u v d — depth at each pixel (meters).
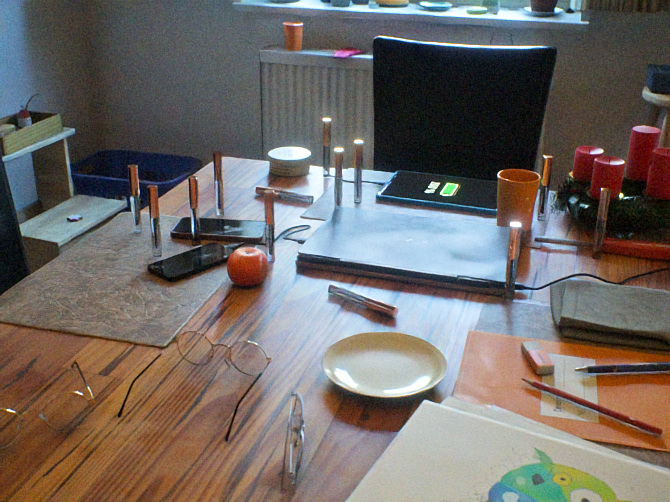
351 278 1.301
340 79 3.079
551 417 0.965
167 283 1.274
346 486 0.856
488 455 0.875
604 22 2.878
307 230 1.477
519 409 0.979
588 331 1.136
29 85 3.167
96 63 3.507
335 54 3.003
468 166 2.047
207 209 1.563
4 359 1.071
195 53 3.360
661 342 1.114
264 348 1.104
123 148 3.627
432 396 1.007
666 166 1.423
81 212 2.935
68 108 3.422
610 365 1.047
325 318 1.182
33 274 1.302
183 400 0.992
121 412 0.959
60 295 1.233
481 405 0.962
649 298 1.204
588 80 2.965
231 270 1.254
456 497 0.816
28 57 3.140
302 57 3.083
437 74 2.026
